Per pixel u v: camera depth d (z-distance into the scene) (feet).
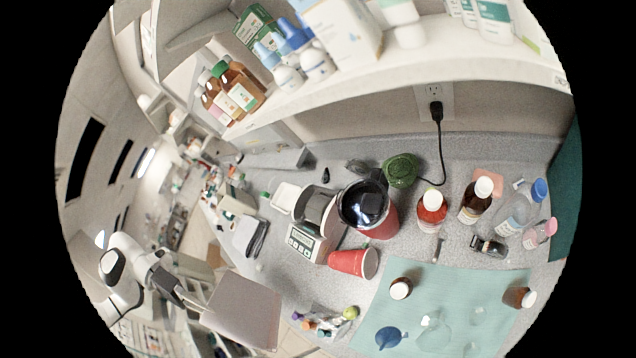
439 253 0.836
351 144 1.588
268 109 0.620
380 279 0.985
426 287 0.744
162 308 2.479
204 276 6.209
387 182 1.049
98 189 2.488
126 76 1.927
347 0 0.220
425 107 0.906
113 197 4.787
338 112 1.355
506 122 0.561
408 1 0.173
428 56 0.221
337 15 0.243
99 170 2.399
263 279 1.581
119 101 2.445
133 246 0.544
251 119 0.724
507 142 0.609
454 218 0.894
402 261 0.967
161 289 0.482
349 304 0.977
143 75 1.710
